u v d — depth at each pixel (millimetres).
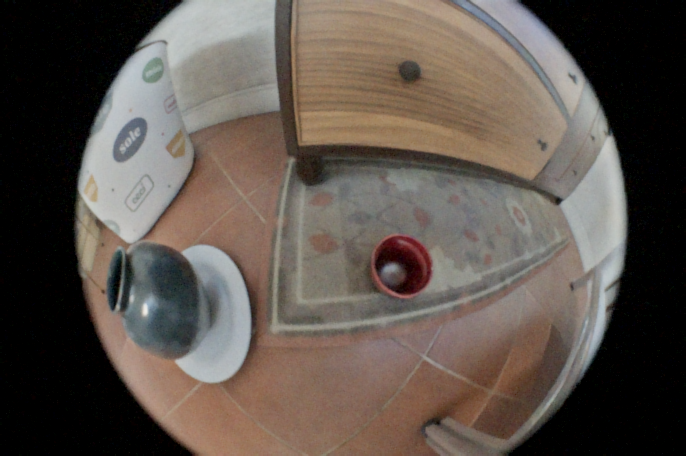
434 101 211
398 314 251
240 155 440
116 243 181
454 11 63
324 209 347
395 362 210
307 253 293
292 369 190
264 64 433
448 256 316
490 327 236
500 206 429
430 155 312
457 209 388
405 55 149
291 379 180
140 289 65
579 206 413
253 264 275
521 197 498
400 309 255
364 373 198
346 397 172
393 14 93
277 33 105
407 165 458
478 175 501
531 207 477
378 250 240
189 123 512
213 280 237
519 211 439
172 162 280
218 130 543
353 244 312
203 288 170
